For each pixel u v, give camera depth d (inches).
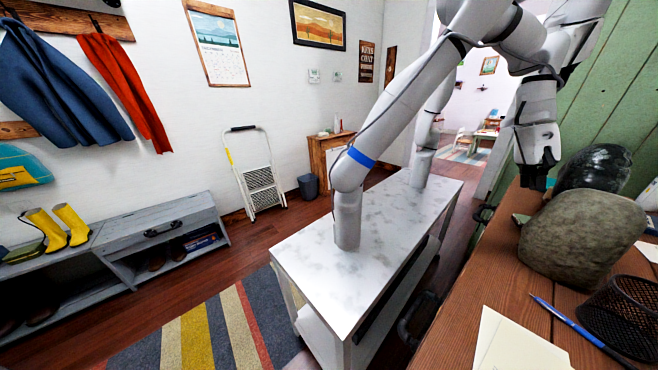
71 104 37.12
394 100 13.56
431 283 47.30
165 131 51.54
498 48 15.10
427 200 34.44
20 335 37.98
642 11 24.29
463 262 52.75
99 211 48.38
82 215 46.65
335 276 20.56
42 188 41.29
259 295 46.08
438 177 43.66
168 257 55.80
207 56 51.54
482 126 181.00
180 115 52.47
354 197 20.97
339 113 91.60
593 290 13.79
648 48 24.78
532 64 16.99
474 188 92.87
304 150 85.23
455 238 61.55
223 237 63.34
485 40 14.86
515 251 17.38
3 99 32.31
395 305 34.73
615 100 27.90
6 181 35.36
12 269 35.04
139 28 42.57
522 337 11.18
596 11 17.41
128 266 49.46
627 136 28.14
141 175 51.37
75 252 38.57
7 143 36.73
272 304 43.92
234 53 55.31
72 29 36.74
